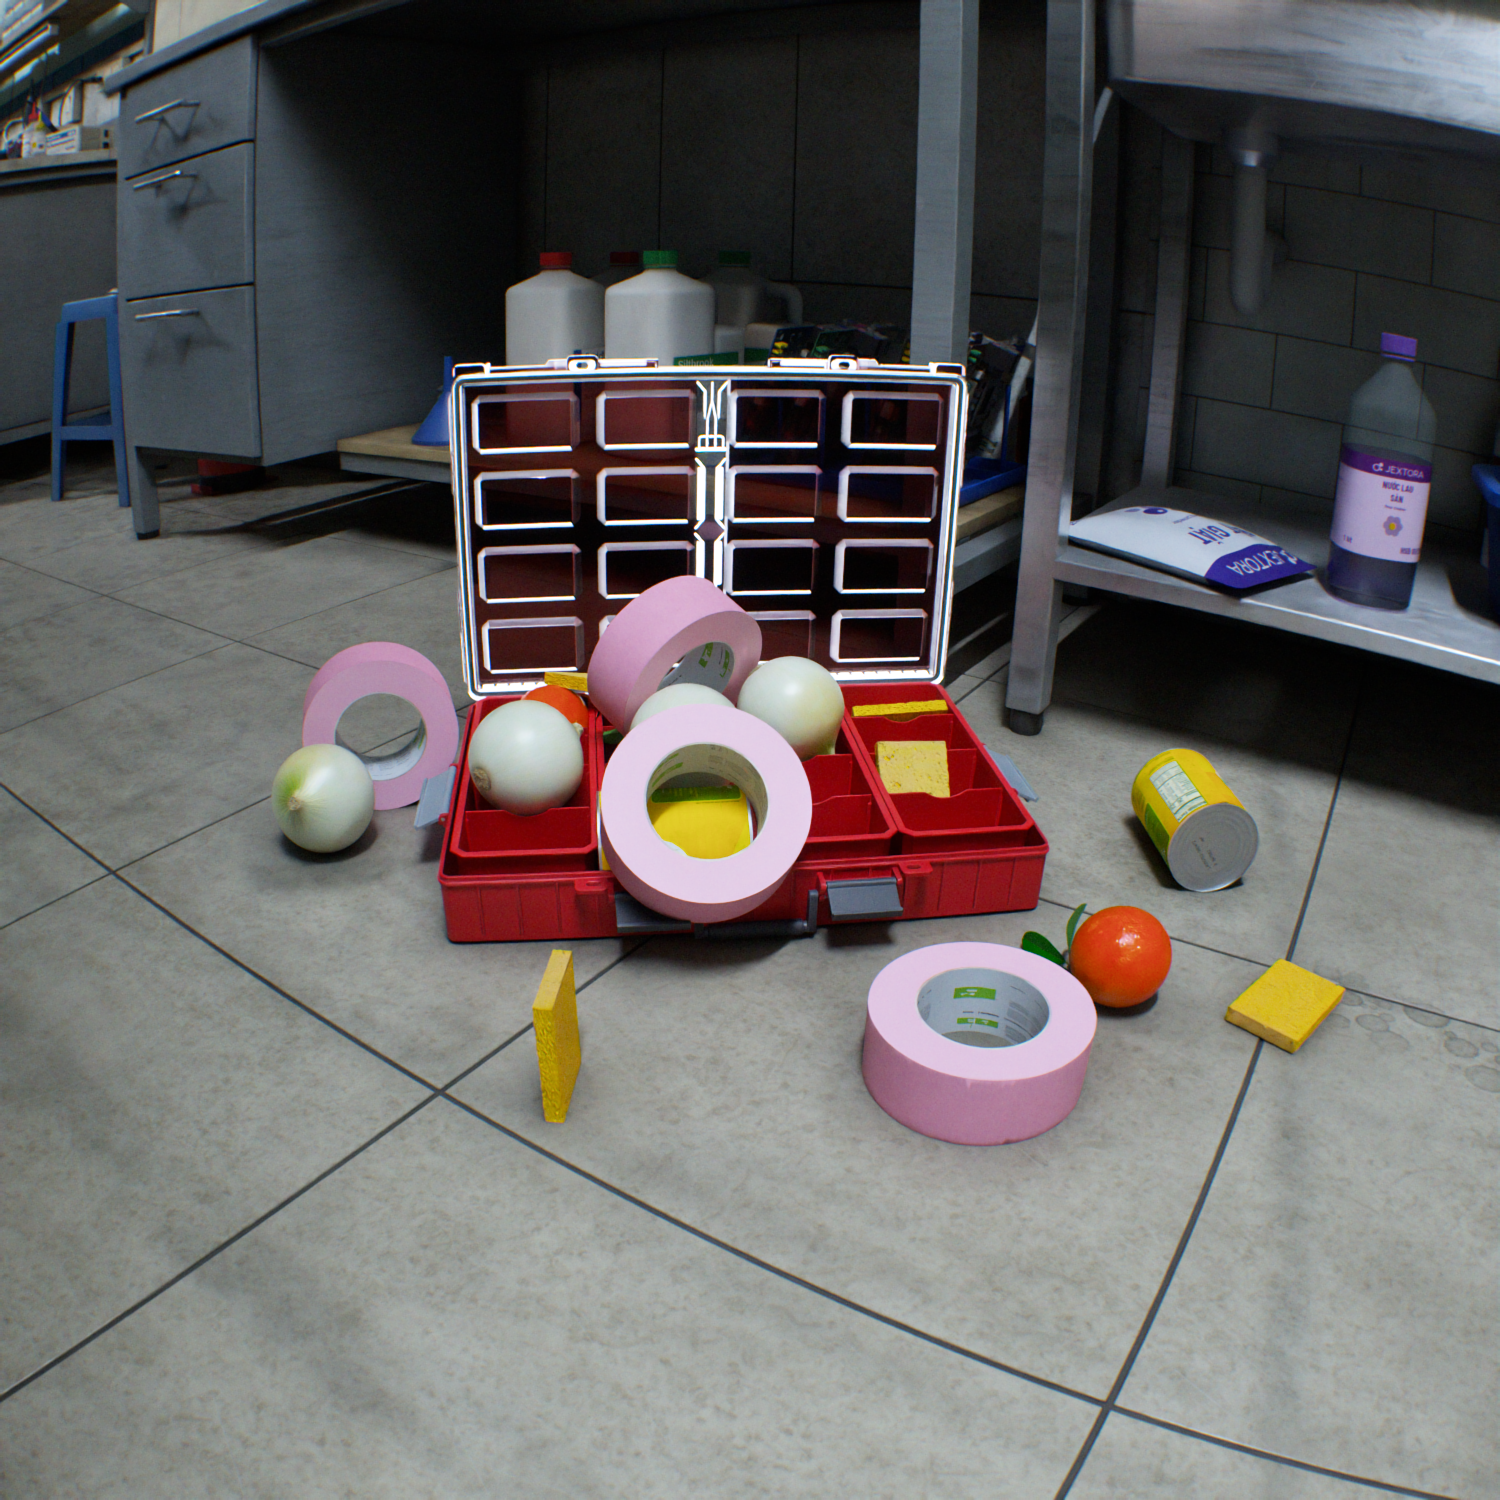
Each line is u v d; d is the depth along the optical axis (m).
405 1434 0.406
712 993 0.722
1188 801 0.829
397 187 1.597
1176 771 0.870
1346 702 1.220
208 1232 0.498
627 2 1.375
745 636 0.878
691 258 1.710
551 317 1.454
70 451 2.878
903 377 0.923
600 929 0.766
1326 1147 0.575
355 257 1.575
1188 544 0.984
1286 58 0.762
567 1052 0.615
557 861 0.756
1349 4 0.708
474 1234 0.523
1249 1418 0.412
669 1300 0.492
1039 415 0.986
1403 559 0.908
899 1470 0.404
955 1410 0.433
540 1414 0.425
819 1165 0.581
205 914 0.770
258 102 1.327
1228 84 0.801
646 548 0.964
